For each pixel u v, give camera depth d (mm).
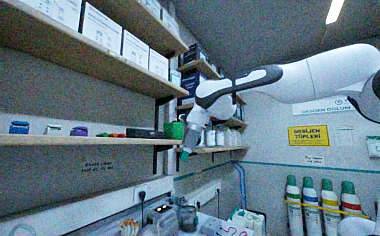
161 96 988
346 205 1511
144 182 847
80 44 470
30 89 532
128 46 696
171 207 744
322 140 1790
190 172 1355
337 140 1715
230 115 511
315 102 1869
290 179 1822
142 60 760
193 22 1471
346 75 291
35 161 528
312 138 1848
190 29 1562
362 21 1450
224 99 457
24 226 452
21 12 355
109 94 775
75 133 481
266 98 2230
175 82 975
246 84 374
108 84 775
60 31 415
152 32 844
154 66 834
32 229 466
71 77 639
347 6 1293
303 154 1885
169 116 1095
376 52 273
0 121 470
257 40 1723
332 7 1257
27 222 458
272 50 1907
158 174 1020
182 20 1448
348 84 299
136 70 634
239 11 1346
